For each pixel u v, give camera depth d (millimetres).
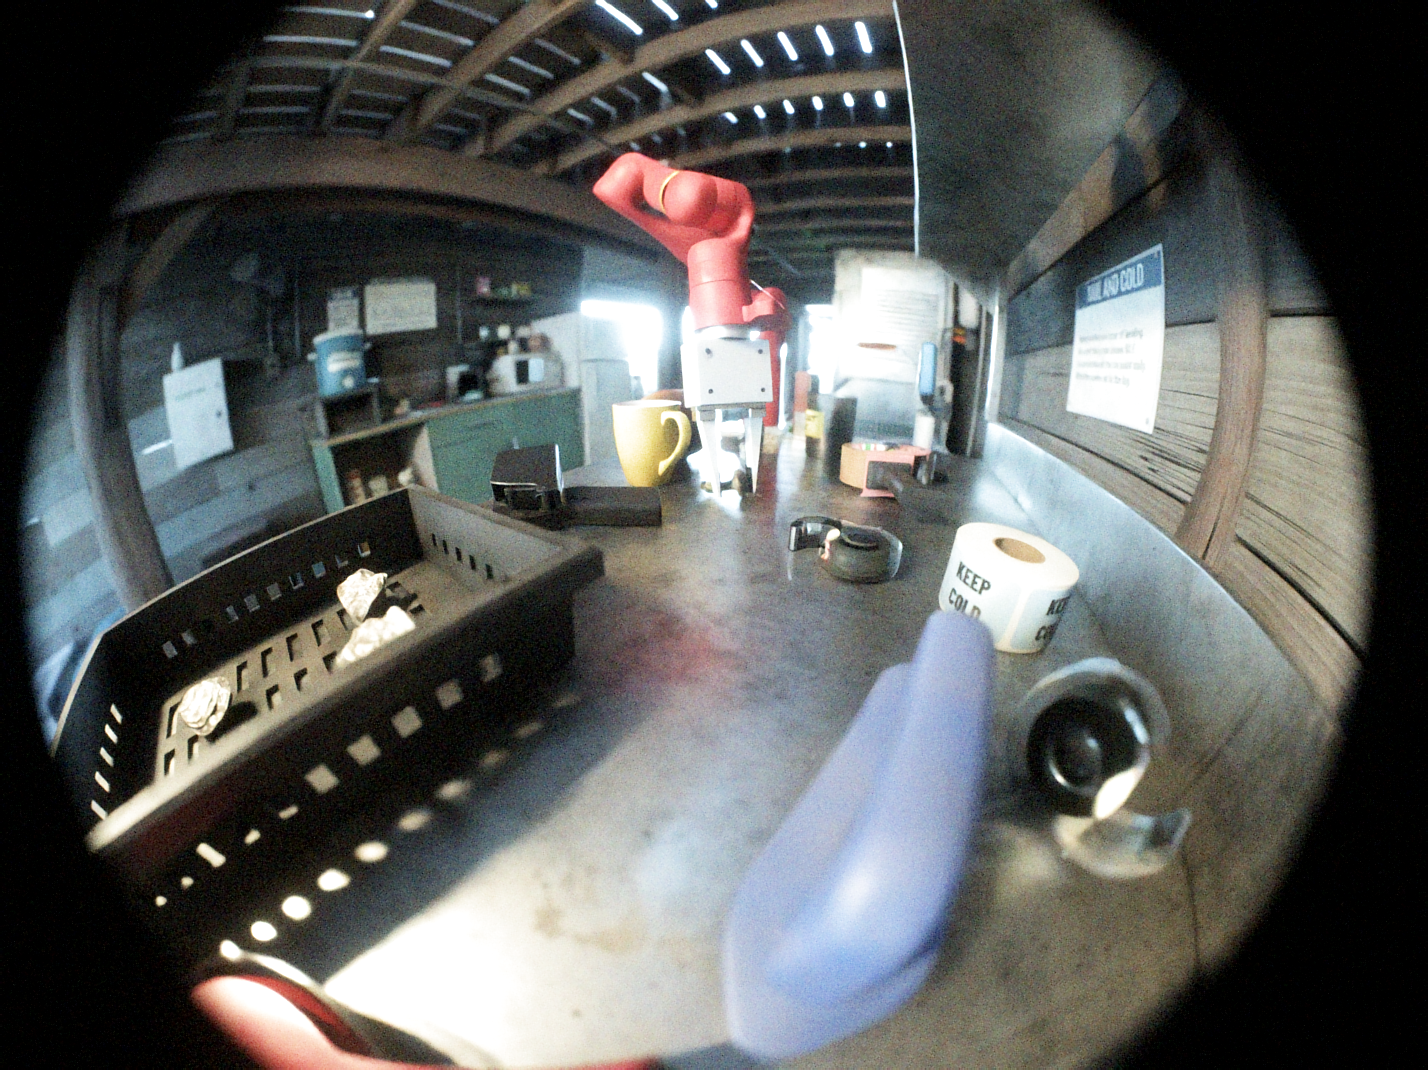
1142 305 219
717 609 269
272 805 89
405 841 105
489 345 2450
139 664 86
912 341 1668
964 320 1233
